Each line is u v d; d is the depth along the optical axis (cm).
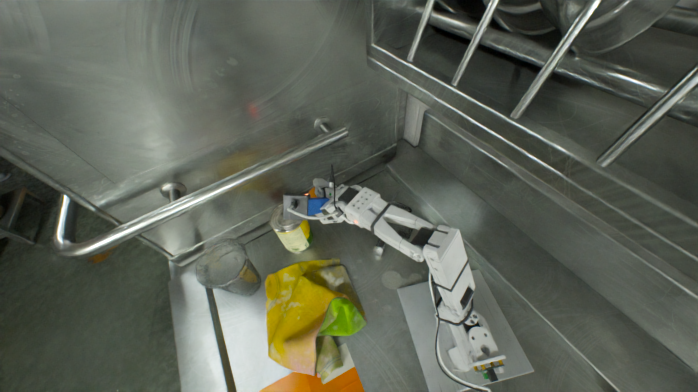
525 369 41.5
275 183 58.0
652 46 21.7
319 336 47.1
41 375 124.1
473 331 39.2
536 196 47.8
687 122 13.5
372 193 38.7
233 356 47.3
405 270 54.4
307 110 49.7
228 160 47.7
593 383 40.4
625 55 21.2
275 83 42.6
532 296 46.4
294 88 45.0
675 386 37.2
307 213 41.6
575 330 42.5
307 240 57.9
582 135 15.9
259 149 49.7
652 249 12.1
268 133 48.5
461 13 22.7
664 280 36.2
